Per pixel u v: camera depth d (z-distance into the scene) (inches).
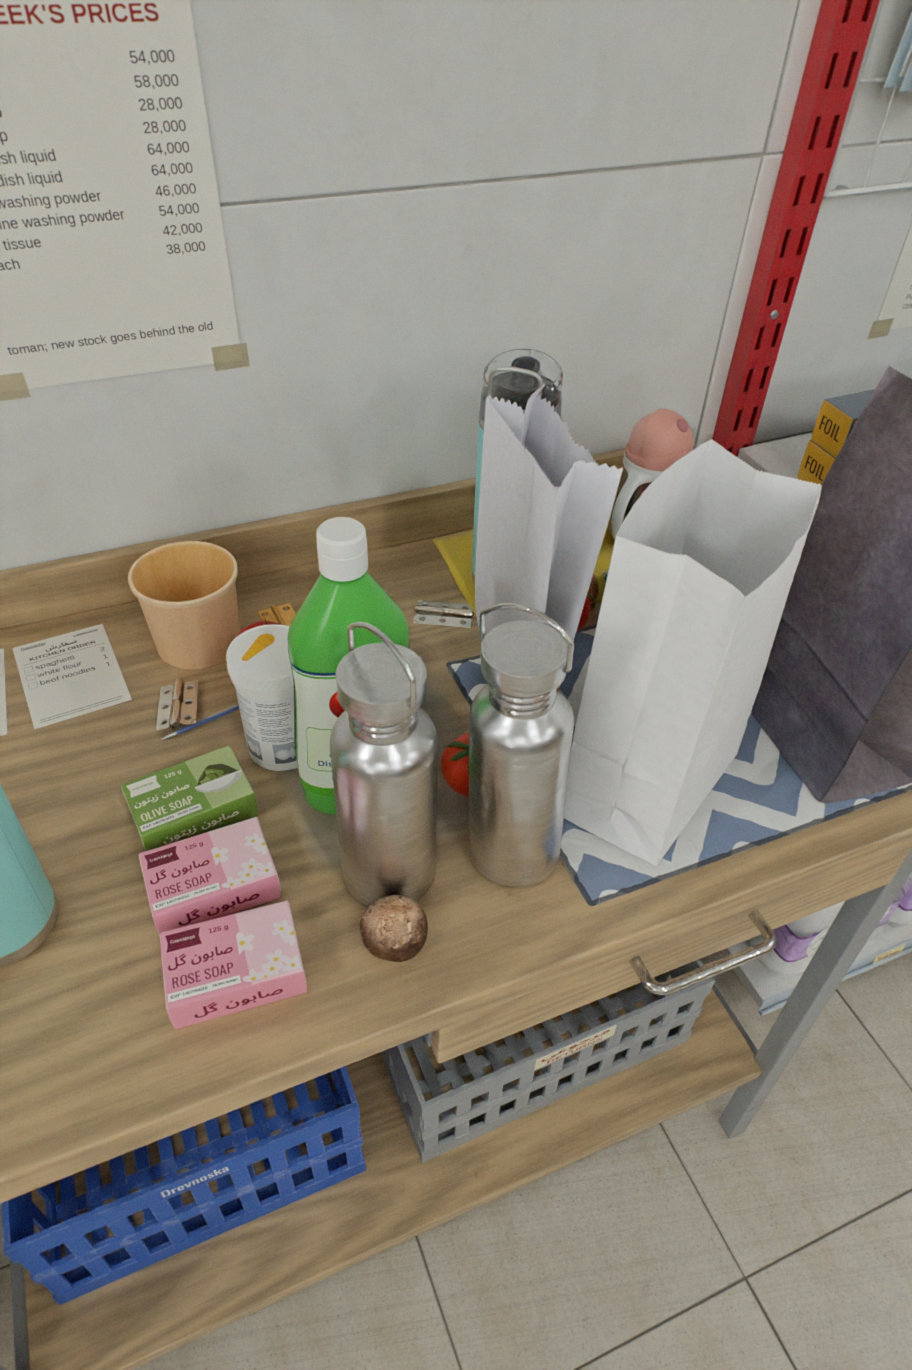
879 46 35.00
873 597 27.75
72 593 35.95
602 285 36.98
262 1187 44.33
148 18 25.80
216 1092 23.37
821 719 30.29
